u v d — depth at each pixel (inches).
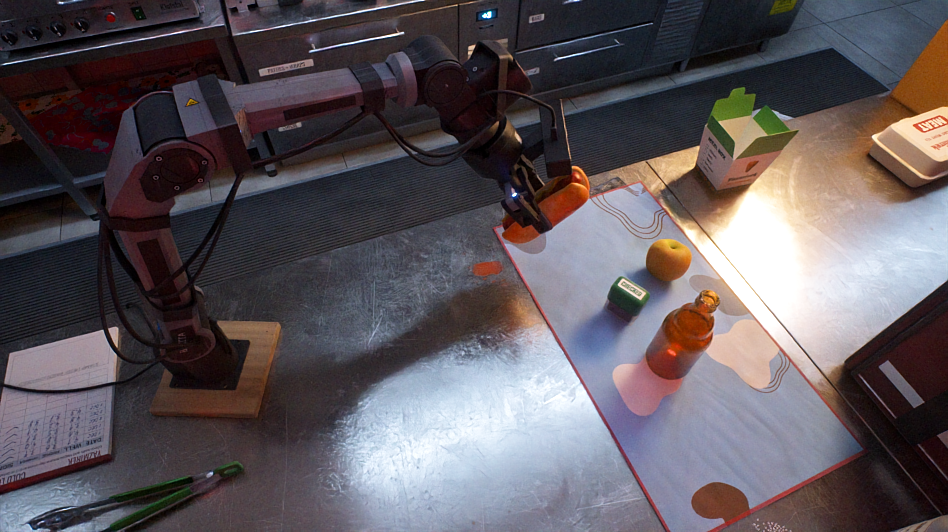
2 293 76.19
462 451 29.27
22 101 89.01
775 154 38.12
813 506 27.84
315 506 27.53
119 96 89.86
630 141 96.96
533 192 28.31
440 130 98.03
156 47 67.23
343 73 21.70
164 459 28.81
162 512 27.26
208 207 86.27
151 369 31.85
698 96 105.09
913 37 118.41
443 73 22.34
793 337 33.74
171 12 66.51
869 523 27.40
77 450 28.72
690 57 105.54
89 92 90.51
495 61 23.76
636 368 32.24
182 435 29.58
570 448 29.44
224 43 71.09
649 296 32.29
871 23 121.60
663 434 29.90
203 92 19.88
